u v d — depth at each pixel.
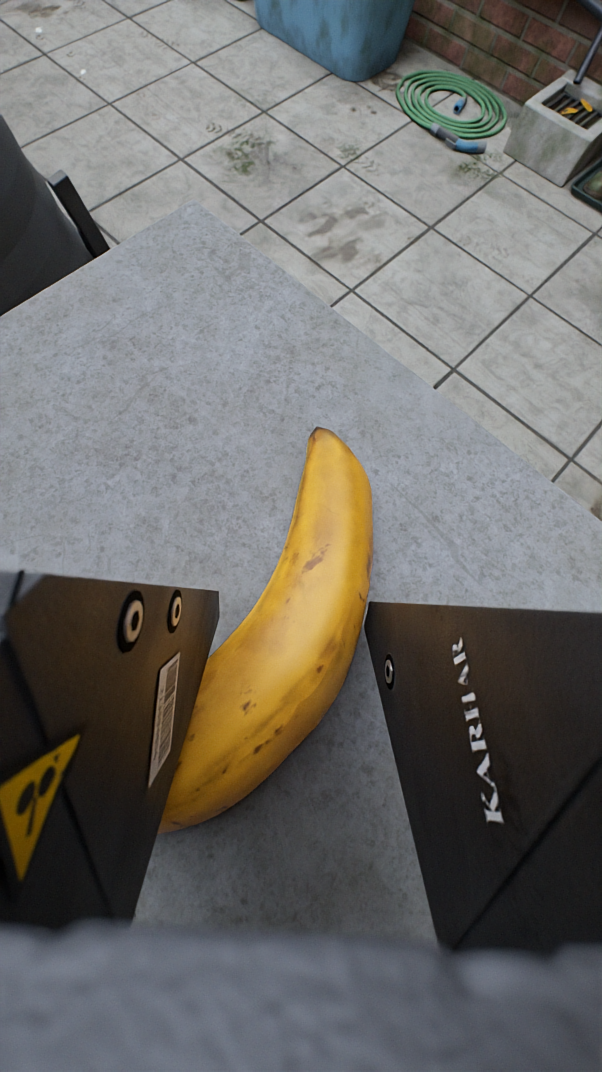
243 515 0.143
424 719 0.069
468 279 1.339
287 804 0.116
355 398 0.160
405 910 0.109
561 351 1.258
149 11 1.763
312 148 1.517
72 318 0.167
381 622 0.103
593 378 1.230
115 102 1.552
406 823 0.115
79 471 0.145
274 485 0.147
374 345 0.169
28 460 0.146
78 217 0.702
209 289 0.175
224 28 1.744
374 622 0.110
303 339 0.169
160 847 0.111
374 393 0.162
